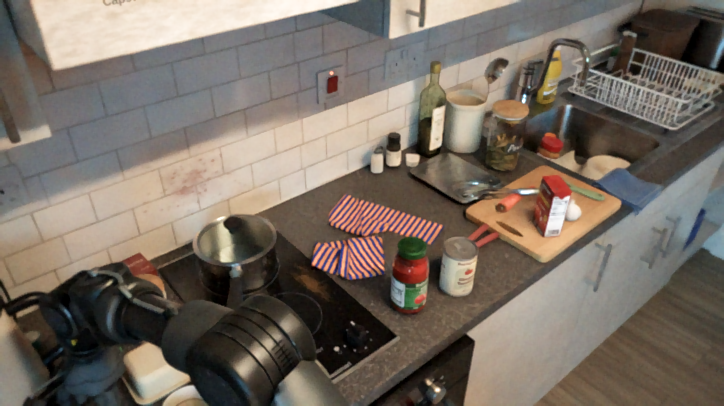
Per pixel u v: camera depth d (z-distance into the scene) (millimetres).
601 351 2260
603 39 2297
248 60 1269
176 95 1194
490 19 1765
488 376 1475
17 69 691
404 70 1601
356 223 1443
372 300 1232
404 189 1587
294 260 1329
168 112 1200
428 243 1391
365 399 1044
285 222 1458
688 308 2457
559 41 1750
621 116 1975
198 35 682
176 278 1276
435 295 1246
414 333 1157
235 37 1222
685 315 2424
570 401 2071
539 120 1983
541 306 1496
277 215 1483
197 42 1171
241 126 1337
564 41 1738
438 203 1533
